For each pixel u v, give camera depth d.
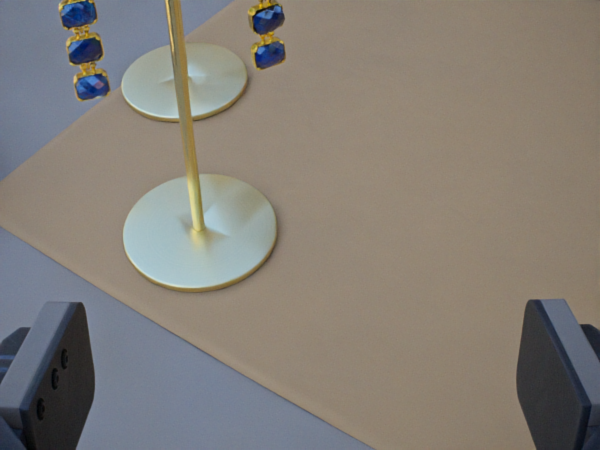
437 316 0.334
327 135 0.413
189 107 0.317
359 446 0.294
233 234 0.362
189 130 0.324
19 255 0.360
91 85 0.289
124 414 0.304
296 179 0.391
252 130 0.417
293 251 0.359
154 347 0.325
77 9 0.268
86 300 0.342
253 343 0.326
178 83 0.308
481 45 0.470
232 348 0.324
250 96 0.436
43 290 0.346
